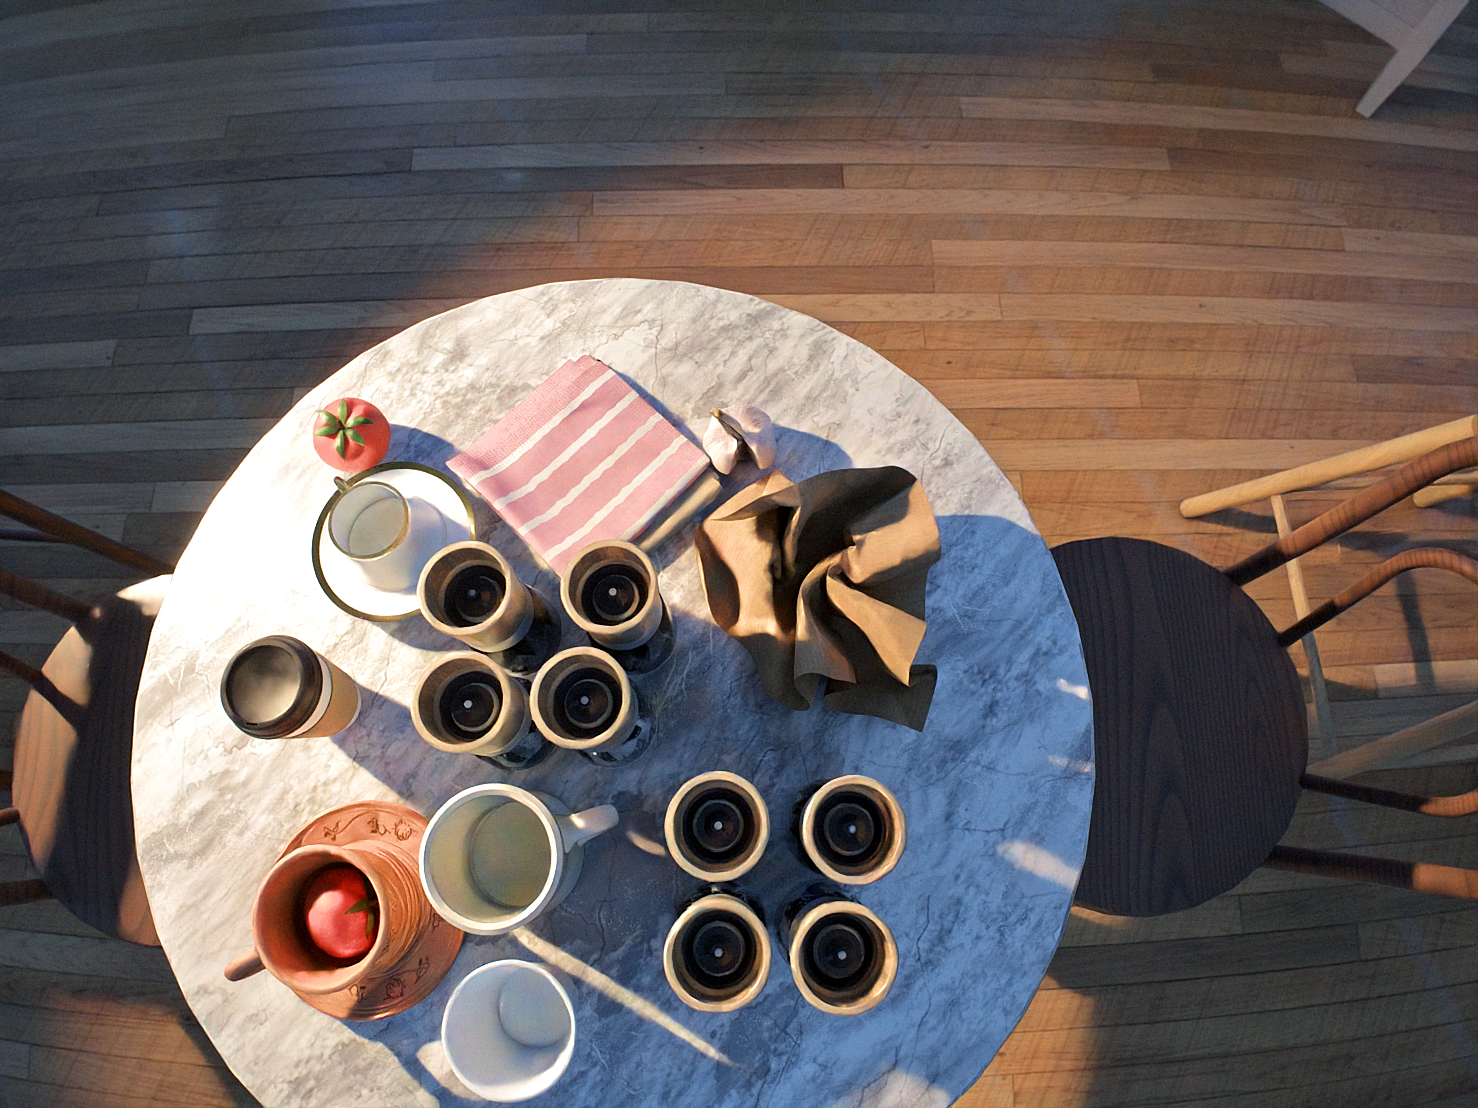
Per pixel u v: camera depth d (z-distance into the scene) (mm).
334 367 1560
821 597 639
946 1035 577
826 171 1692
